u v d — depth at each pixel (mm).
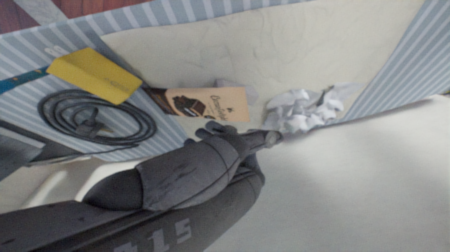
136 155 406
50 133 293
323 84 272
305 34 194
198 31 177
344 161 337
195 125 325
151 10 157
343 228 244
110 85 169
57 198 391
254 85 255
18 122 261
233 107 195
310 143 394
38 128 278
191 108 222
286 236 248
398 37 213
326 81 267
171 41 182
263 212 282
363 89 295
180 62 205
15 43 167
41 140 319
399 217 243
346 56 229
